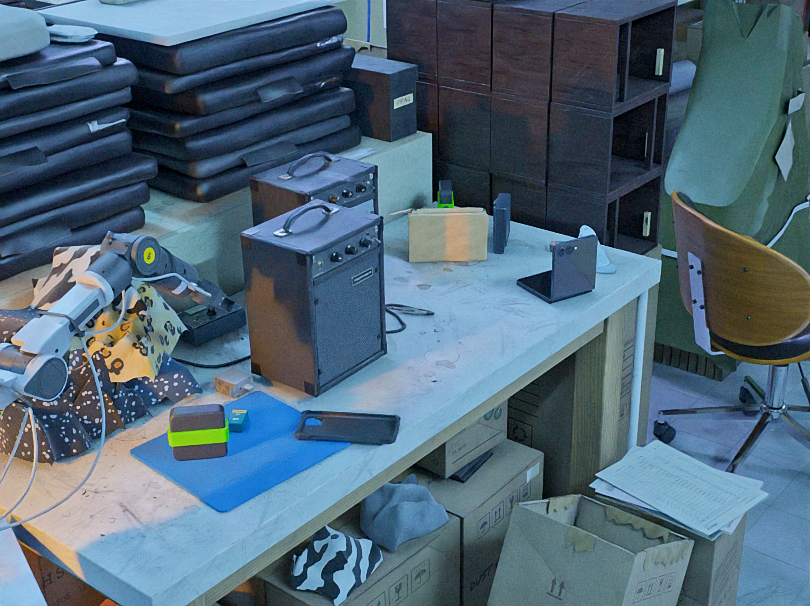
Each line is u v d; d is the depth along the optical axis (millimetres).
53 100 2098
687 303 3100
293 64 2553
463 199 2924
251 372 2127
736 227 3505
